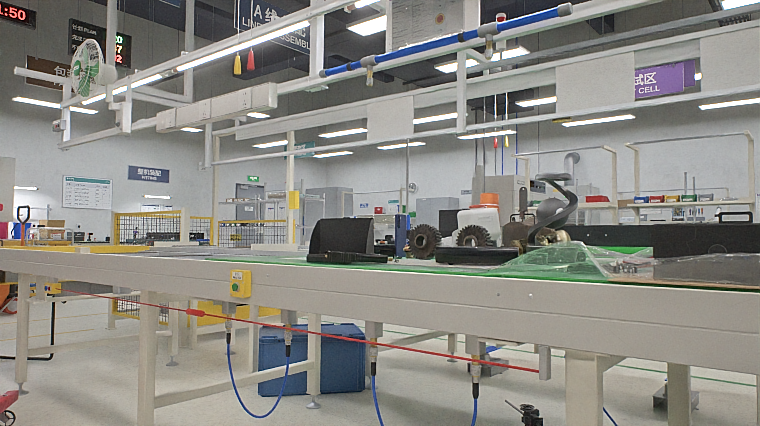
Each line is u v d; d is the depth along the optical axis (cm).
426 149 1309.2
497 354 403.7
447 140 1271.9
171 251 369.1
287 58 1161.1
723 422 257.3
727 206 904.0
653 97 990.7
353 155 1461.6
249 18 420.0
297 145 1077.1
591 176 1056.6
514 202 809.3
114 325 500.2
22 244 600.4
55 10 988.9
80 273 238.2
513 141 1164.6
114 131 315.9
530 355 401.2
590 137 1060.6
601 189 1043.6
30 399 284.2
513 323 107.4
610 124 1037.4
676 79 572.2
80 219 1015.4
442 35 172.7
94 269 229.4
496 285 110.1
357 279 134.2
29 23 415.1
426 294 120.9
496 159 1188.8
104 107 1053.7
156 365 360.8
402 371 350.1
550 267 140.5
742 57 220.9
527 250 170.2
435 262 157.4
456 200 1235.2
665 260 92.1
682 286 90.2
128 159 1088.5
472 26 165.5
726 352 84.5
